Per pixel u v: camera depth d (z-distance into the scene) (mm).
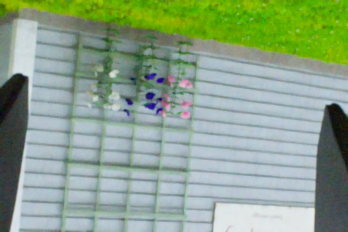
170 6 5946
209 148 7535
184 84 7090
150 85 7142
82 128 6864
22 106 169
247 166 7772
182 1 5714
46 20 6656
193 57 7410
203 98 7483
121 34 7019
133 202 7146
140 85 7100
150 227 7242
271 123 7909
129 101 7013
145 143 7180
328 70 8259
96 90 6922
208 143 7537
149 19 6619
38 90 6642
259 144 7840
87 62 6870
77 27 6802
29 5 6534
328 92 8271
